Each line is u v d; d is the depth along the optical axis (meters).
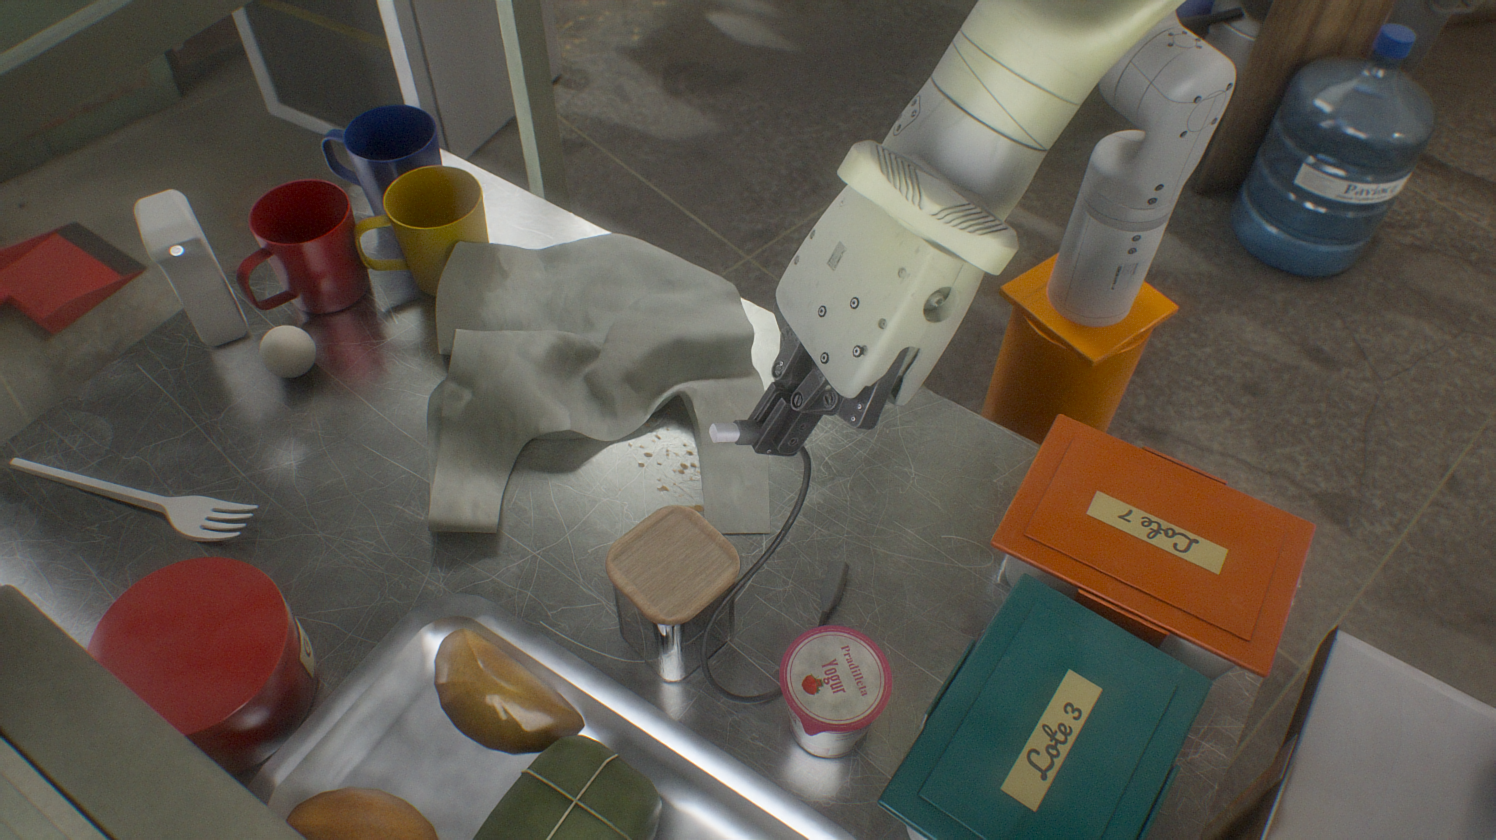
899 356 0.582
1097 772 0.634
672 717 0.725
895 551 0.807
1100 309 1.179
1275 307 2.158
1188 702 0.663
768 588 0.786
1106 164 1.062
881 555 0.805
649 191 2.345
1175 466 0.774
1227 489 0.762
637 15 2.766
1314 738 0.702
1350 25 2.087
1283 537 0.736
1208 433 1.958
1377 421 1.981
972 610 0.778
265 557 0.795
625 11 2.777
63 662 0.509
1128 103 1.001
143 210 0.803
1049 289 1.222
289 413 0.879
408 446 0.860
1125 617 0.703
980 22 0.518
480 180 1.062
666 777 0.692
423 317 0.947
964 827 0.614
